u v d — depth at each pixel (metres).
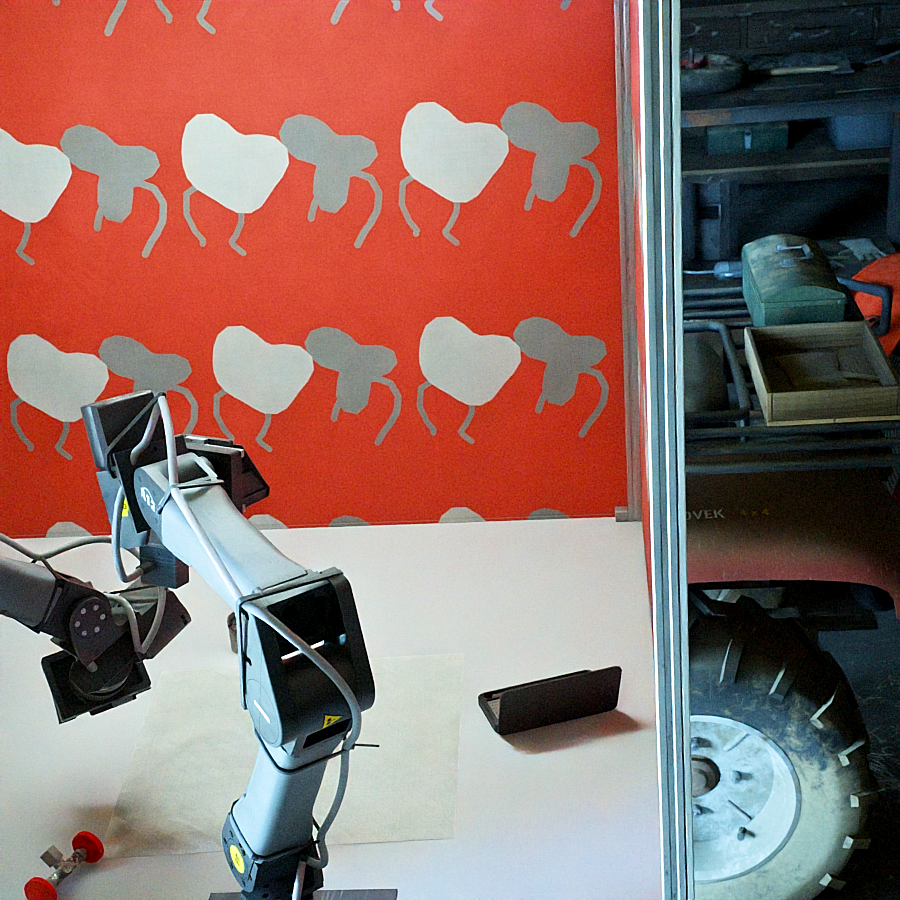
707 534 2.510
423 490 2.402
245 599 1.223
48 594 1.594
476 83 2.153
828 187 7.456
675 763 1.288
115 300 2.312
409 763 1.842
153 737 1.933
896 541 2.525
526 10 2.111
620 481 2.375
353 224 2.242
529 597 2.187
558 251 2.239
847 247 5.788
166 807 1.800
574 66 2.136
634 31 1.888
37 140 2.225
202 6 2.137
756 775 2.762
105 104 2.198
